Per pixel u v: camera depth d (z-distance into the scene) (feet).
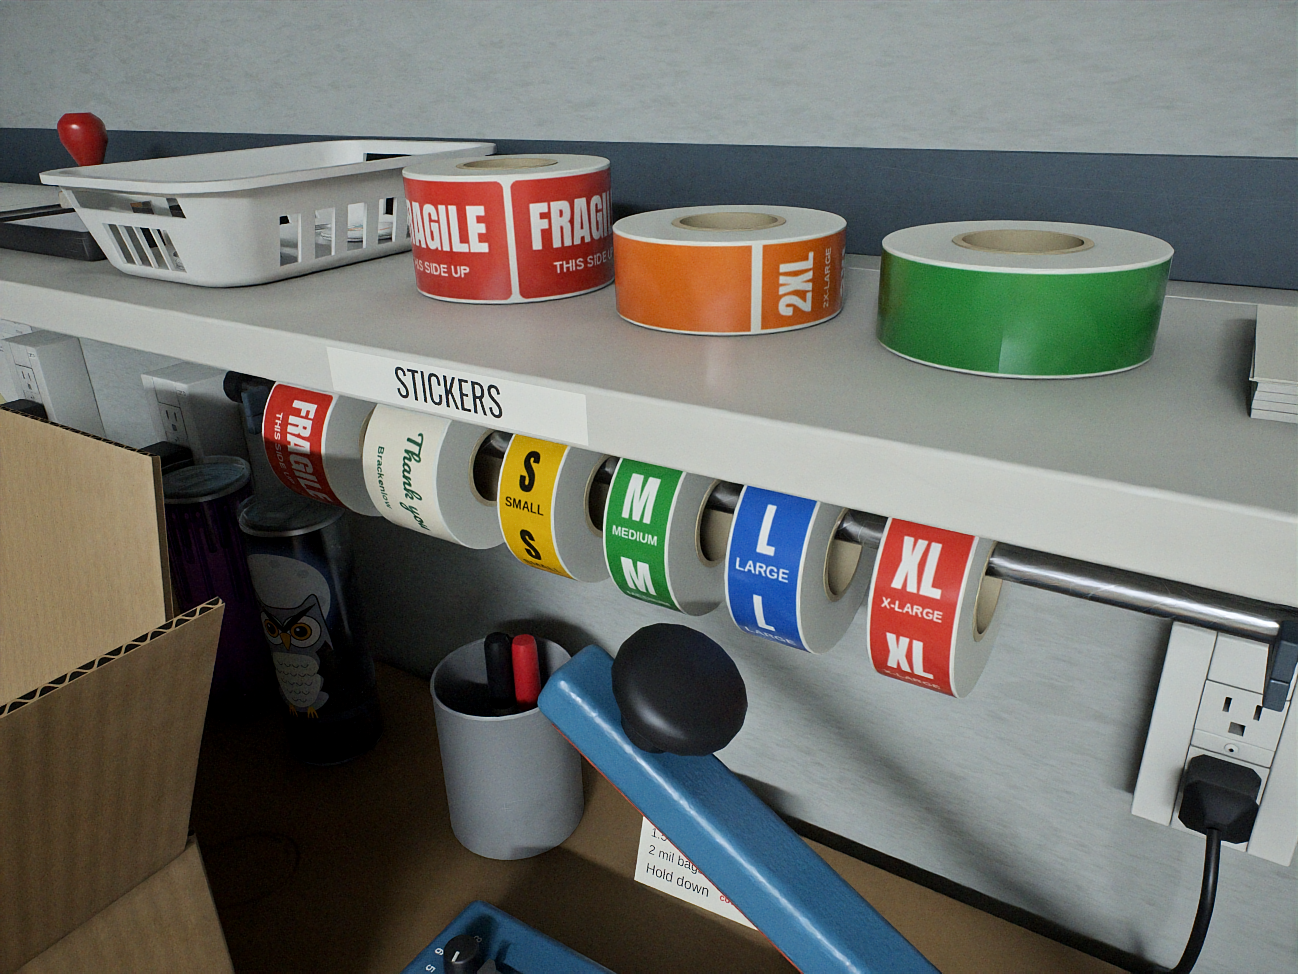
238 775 2.429
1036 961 1.872
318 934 1.977
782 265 1.114
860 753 2.141
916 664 1.172
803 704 2.179
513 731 2.000
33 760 0.862
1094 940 1.985
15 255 1.795
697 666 1.122
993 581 1.290
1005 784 1.965
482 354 1.102
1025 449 0.798
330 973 1.891
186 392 2.828
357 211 1.982
